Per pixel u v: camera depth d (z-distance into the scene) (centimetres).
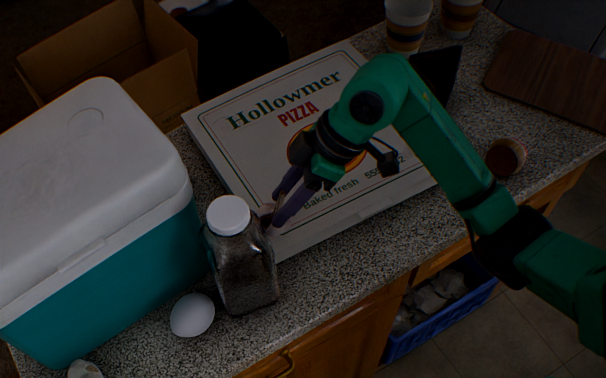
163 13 167.1
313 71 96.0
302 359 104.3
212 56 206.8
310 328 84.8
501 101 90.3
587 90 86.6
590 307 46.9
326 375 124.5
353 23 226.3
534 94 88.5
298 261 87.1
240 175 90.4
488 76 92.0
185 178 67.8
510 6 119.6
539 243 58.4
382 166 65.9
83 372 82.8
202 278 89.7
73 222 63.3
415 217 85.5
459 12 91.1
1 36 280.3
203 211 94.6
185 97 172.2
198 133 95.9
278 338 83.1
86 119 69.3
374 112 56.6
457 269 157.6
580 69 88.5
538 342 159.6
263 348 83.1
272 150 91.0
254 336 84.0
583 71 88.2
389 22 91.9
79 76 189.2
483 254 66.7
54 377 88.9
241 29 199.8
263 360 94.6
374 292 94.4
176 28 164.3
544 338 159.6
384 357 150.1
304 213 85.1
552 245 56.4
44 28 273.3
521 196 83.4
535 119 87.4
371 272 83.6
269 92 96.2
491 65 92.8
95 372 82.9
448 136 61.1
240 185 89.7
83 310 77.8
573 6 110.4
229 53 208.8
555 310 161.8
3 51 273.8
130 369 86.5
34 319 72.9
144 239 71.9
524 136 86.6
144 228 69.7
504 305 166.3
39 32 273.0
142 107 166.7
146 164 64.1
